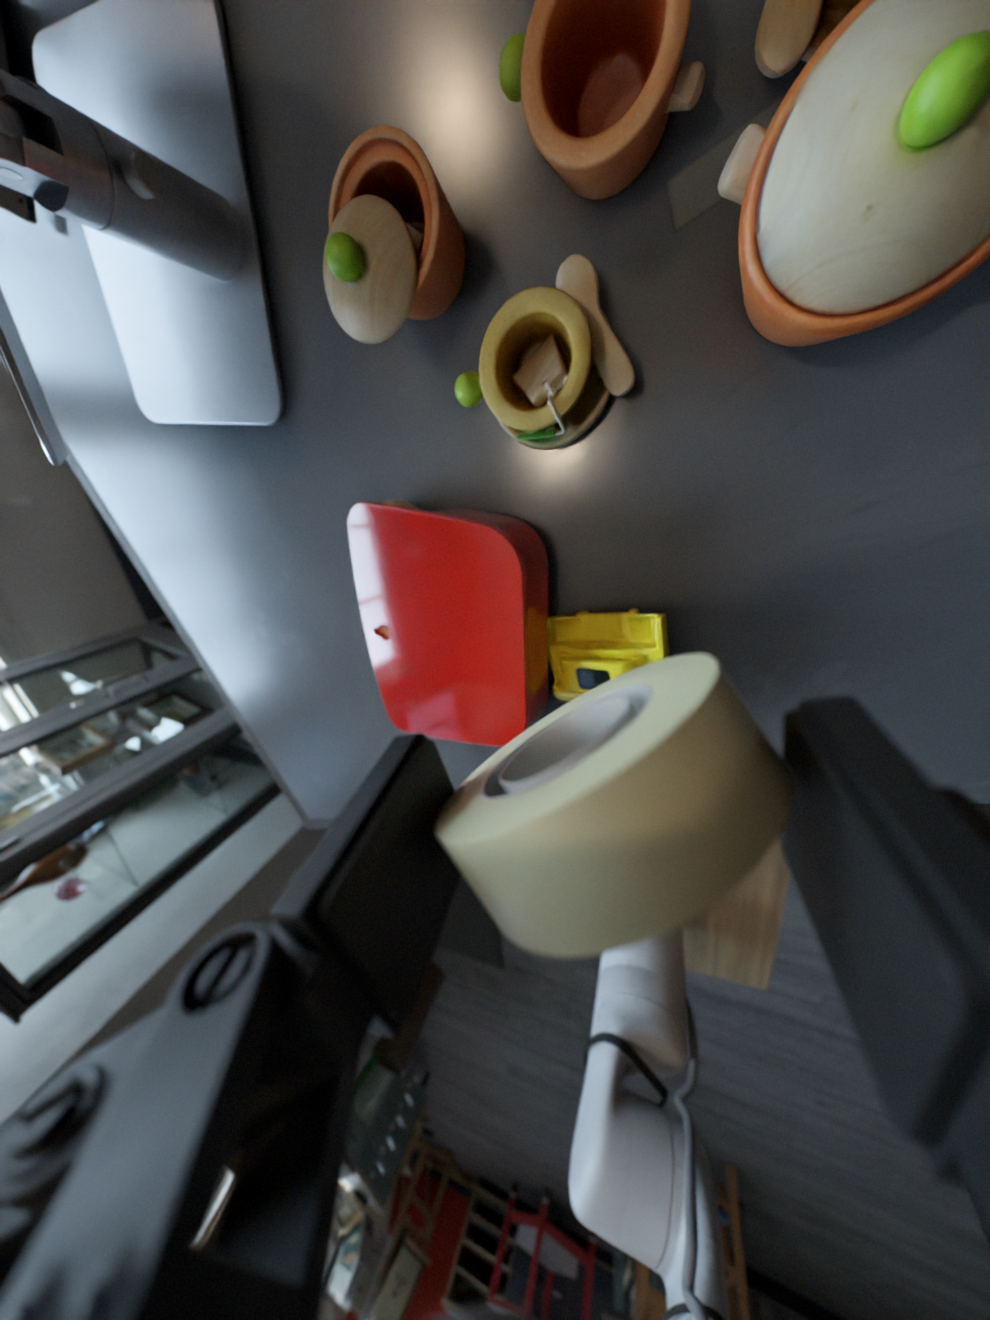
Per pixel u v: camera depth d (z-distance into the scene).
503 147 0.187
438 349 0.234
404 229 0.175
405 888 0.067
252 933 0.054
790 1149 1.906
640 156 0.160
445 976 2.460
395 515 0.256
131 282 0.281
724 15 0.150
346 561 0.325
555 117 0.154
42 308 0.327
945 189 0.103
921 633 0.208
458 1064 3.024
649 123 0.145
